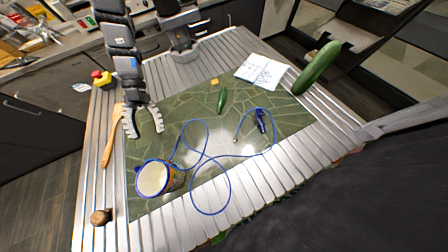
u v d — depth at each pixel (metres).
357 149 0.592
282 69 0.469
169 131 0.403
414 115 0.244
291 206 0.236
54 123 0.957
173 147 0.374
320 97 0.406
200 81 0.504
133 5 0.708
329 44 0.312
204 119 0.411
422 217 0.098
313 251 0.118
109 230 0.286
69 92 0.830
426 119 0.227
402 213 0.111
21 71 0.620
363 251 0.100
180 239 0.272
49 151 1.158
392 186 0.141
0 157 0.958
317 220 0.164
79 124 1.075
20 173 1.204
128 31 0.198
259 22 1.062
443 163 0.130
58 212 1.091
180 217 0.286
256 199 0.288
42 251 0.952
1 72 0.624
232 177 0.317
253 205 0.283
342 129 0.347
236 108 0.419
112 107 0.487
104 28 0.181
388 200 0.130
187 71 0.545
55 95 0.803
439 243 0.079
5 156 0.974
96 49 0.714
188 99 0.462
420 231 0.092
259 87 0.454
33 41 0.711
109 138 0.407
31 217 1.090
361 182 0.180
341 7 1.249
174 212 0.300
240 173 0.320
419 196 0.113
